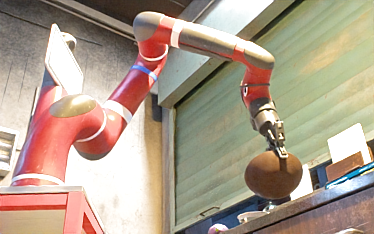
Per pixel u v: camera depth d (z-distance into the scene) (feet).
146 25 4.403
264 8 7.783
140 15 4.469
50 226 3.450
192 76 9.475
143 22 4.415
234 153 7.889
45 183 3.374
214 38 4.227
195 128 9.537
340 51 6.494
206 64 9.123
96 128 3.944
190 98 10.251
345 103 6.051
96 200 9.115
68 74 4.261
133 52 11.958
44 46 10.189
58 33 4.080
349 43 6.391
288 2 7.662
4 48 9.497
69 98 3.745
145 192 9.980
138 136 10.644
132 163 10.144
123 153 10.122
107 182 9.487
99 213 9.016
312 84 6.751
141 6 12.097
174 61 10.361
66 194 2.817
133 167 10.107
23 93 9.257
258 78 4.263
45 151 3.484
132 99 4.594
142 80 4.728
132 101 4.592
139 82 4.700
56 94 3.934
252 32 8.310
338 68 6.390
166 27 4.354
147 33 4.429
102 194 9.270
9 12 10.035
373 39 5.998
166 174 10.323
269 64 4.174
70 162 9.164
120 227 9.160
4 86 9.061
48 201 2.787
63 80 4.108
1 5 9.991
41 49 10.094
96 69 10.839
